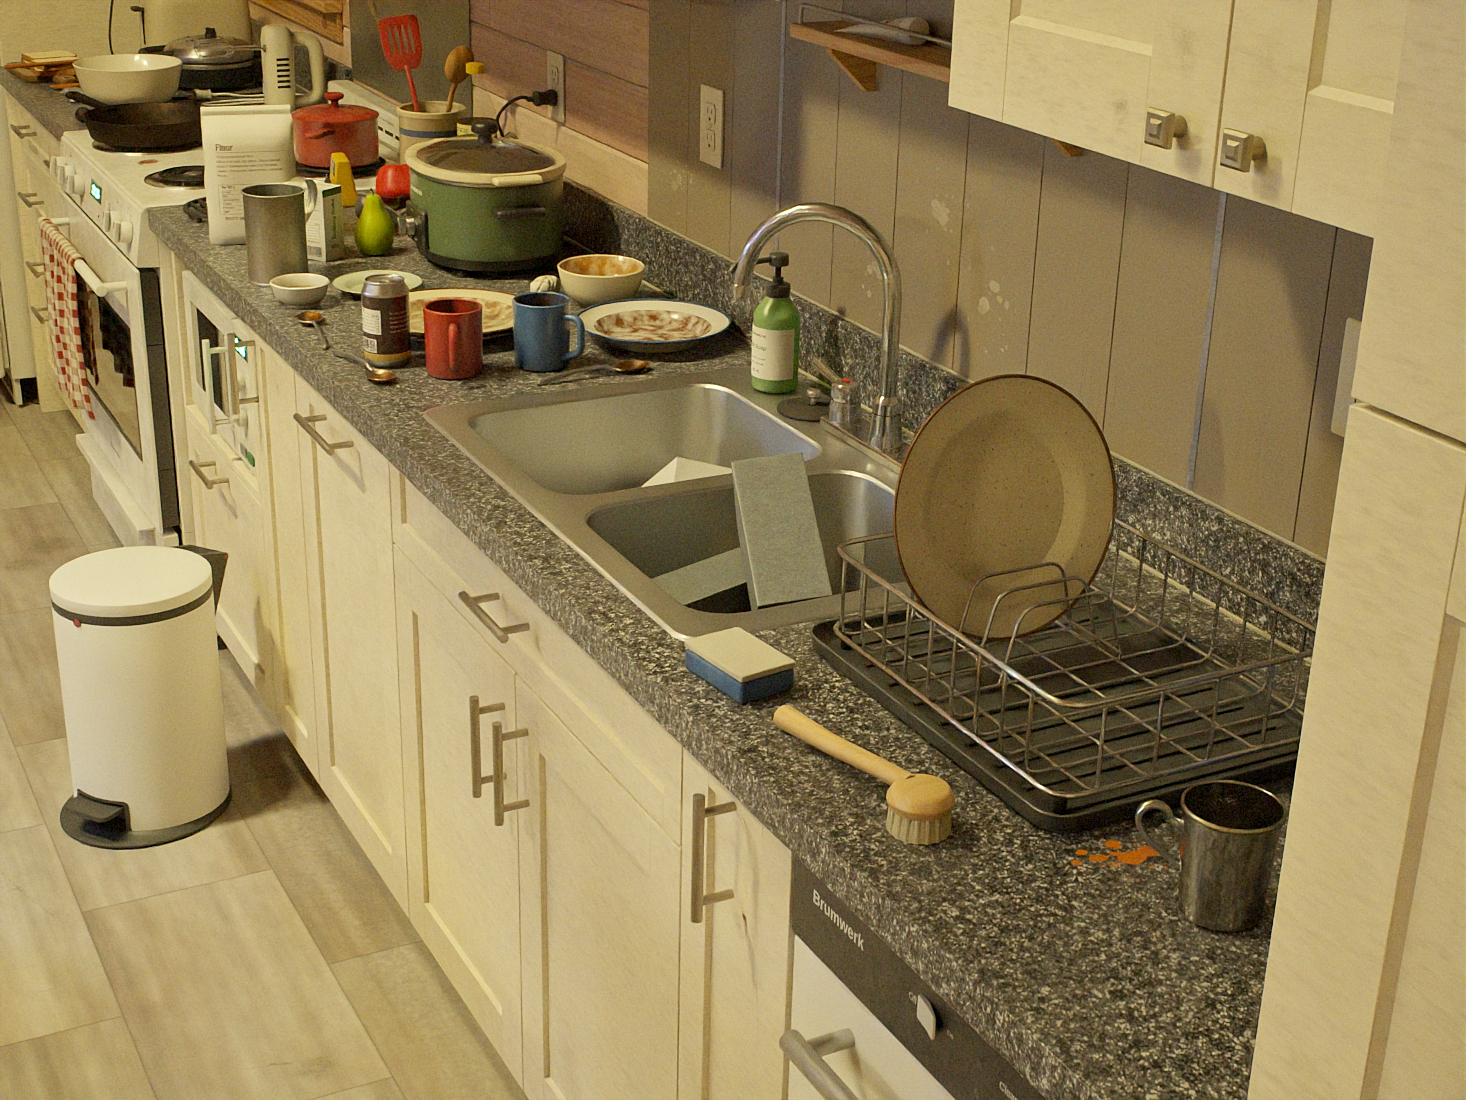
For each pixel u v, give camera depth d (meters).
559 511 2.348
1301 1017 1.201
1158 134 1.566
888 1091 1.735
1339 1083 1.180
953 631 1.802
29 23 5.062
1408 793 1.093
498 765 2.403
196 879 3.300
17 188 5.188
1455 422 1.021
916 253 2.585
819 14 2.705
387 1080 2.831
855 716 1.894
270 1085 2.815
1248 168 1.492
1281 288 2.002
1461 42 0.980
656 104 3.191
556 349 2.838
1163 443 2.204
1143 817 1.733
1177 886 1.631
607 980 2.326
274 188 3.258
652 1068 2.220
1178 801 1.744
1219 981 1.509
